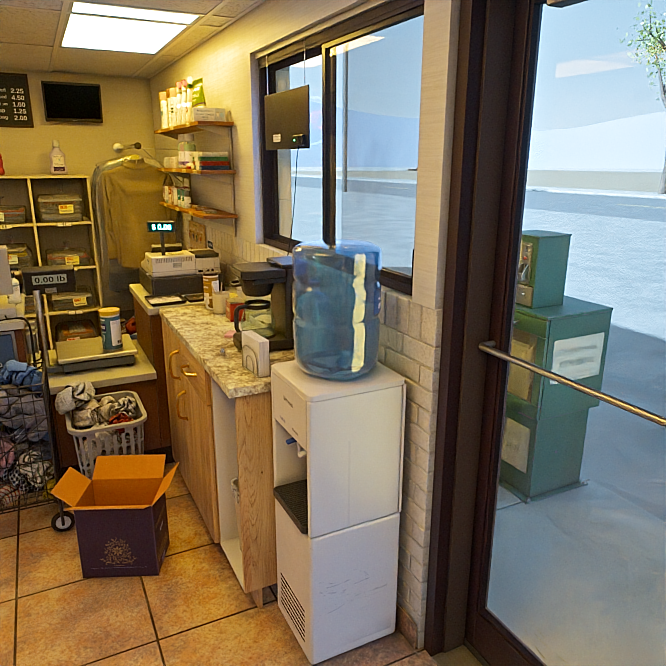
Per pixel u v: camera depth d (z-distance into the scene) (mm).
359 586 1928
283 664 1951
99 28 3059
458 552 1892
